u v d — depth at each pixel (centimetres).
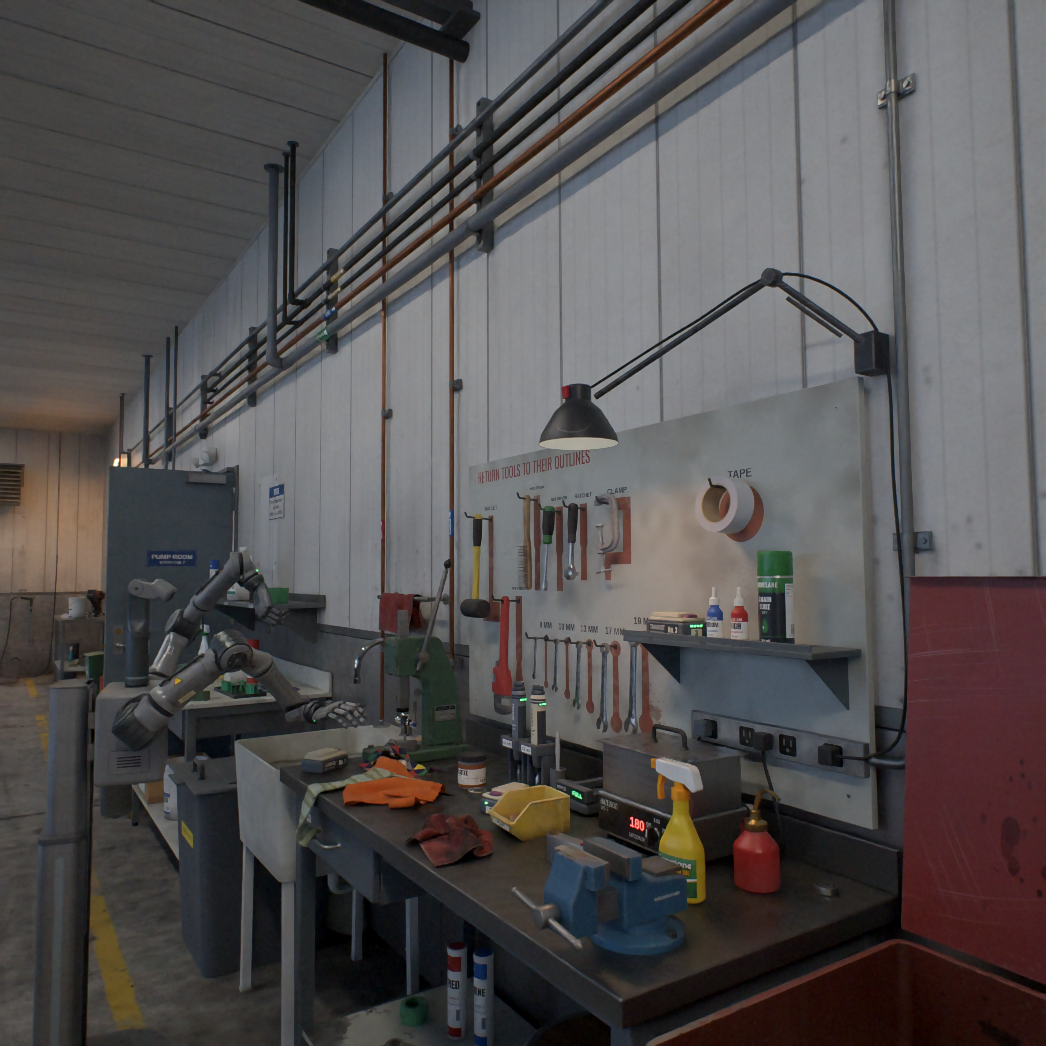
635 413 202.2
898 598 141.7
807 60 161.3
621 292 208.1
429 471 298.8
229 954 295.5
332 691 378.0
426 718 244.5
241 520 530.1
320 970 297.6
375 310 347.1
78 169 434.7
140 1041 228.5
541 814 169.1
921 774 128.6
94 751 212.7
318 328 410.0
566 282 228.8
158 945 318.5
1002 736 119.2
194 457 618.0
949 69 136.7
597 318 216.3
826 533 150.5
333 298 385.7
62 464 1224.6
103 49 335.9
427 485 299.8
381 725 312.2
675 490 184.6
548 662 225.0
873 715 142.9
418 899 296.3
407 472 315.0
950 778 124.7
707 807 151.7
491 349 263.1
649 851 160.2
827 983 115.6
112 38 328.8
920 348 139.6
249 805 271.9
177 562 520.8
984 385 130.3
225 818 295.3
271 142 408.7
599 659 206.0
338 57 341.8
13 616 1180.0
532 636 232.1
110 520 500.8
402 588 315.8
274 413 472.5
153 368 854.4
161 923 338.6
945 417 135.5
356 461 360.7
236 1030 258.8
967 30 134.3
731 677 168.9
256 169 435.9
